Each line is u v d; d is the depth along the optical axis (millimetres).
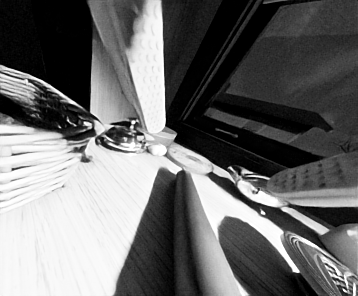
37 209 84
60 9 537
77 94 610
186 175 169
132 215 109
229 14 292
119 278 68
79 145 70
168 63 394
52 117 138
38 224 77
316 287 78
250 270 104
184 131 467
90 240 79
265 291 92
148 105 56
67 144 62
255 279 98
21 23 697
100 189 122
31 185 70
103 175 143
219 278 61
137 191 140
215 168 366
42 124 164
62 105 123
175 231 93
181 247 77
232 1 283
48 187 89
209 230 90
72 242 75
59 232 77
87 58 509
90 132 66
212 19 333
